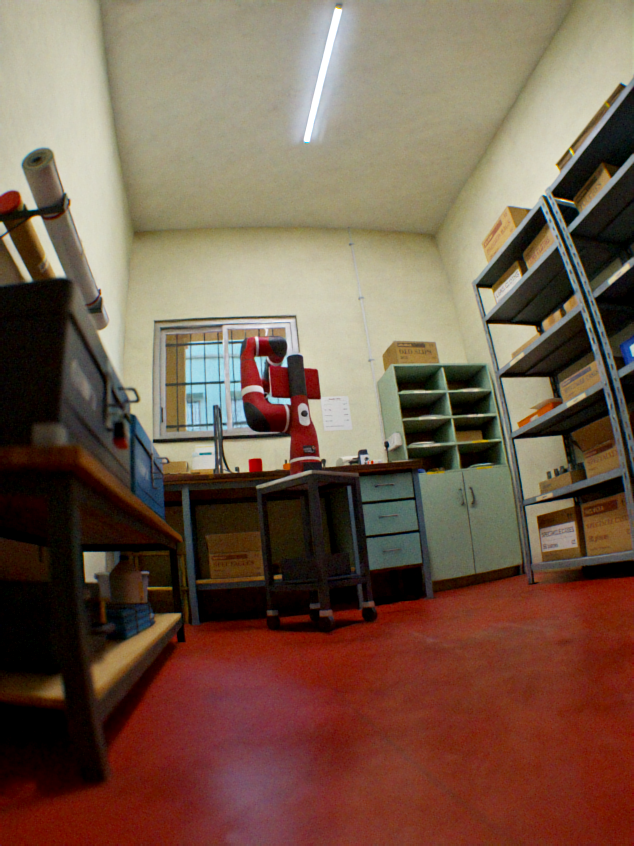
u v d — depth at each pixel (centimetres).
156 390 359.3
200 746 63.8
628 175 157.8
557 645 97.5
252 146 318.5
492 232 275.0
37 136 142.8
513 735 53.1
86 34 171.1
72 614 53.2
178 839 34.1
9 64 102.6
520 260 257.8
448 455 351.3
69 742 60.1
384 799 42.0
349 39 232.1
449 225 409.2
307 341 385.9
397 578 342.8
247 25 216.3
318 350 385.1
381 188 375.3
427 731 62.5
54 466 56.0
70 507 57.0
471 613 182.7
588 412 240.1
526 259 248.4
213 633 210.5
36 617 65.0
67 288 65.7
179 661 140.6
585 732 46.3
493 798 36.9
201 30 215.0
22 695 48.9
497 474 335.9
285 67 251.5
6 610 64.2
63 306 64.6
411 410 380.5
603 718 48.5
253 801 44.1
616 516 186.6
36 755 51.9
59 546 55.4
